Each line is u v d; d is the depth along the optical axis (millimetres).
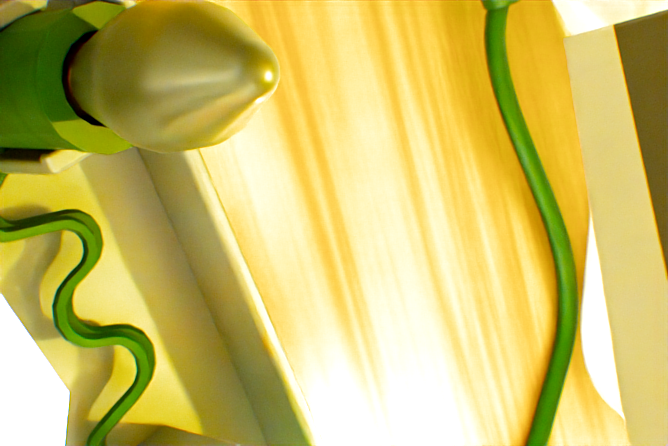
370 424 327
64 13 225
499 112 346
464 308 342
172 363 289
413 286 333
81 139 227
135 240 283
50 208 272
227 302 287
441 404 339
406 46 328
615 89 87
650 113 84
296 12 309
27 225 263
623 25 92
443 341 339
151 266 285
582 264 365
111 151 230
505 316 350
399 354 331
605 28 92
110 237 280
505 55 332
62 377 275
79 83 219
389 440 331
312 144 313
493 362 349
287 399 289
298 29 310
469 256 342
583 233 365
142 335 277
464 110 339
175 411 290
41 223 264
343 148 319
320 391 318
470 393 345
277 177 308
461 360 343
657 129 82
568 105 360
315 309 316
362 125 321
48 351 273
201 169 273
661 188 78
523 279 353
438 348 338
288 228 311
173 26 203
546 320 359
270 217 308
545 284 358
